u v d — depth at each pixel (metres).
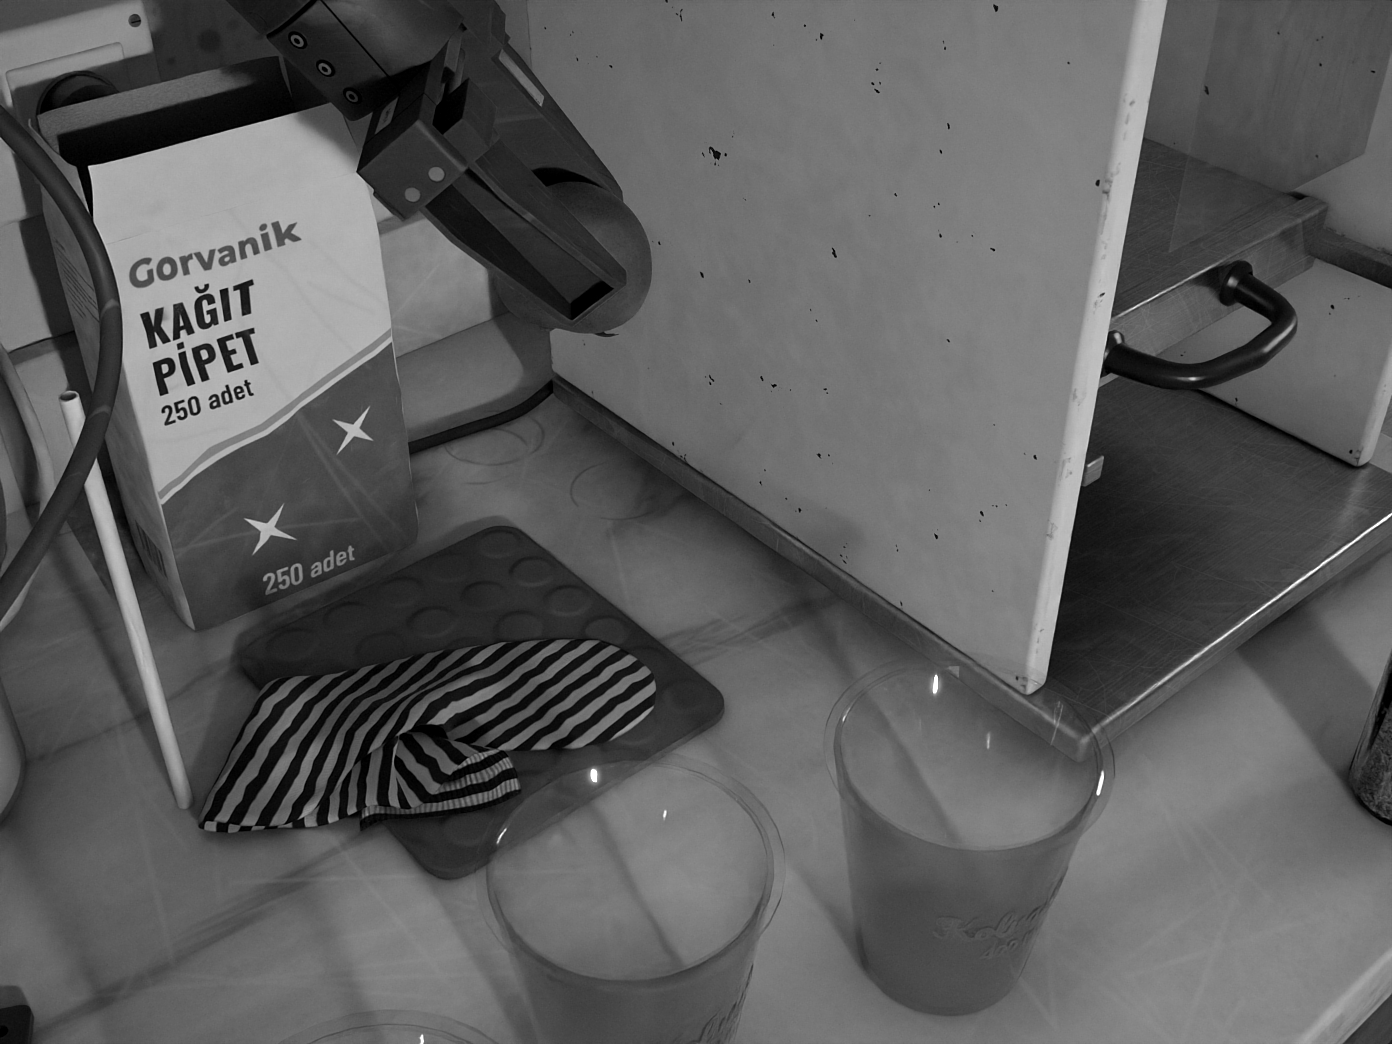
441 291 0.922
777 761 0.674
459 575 0.763
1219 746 0.680
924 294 0.610
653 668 0.712
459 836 0.636
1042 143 0.536
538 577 0.762
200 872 0.628
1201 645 0.689
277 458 0.713
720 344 0.727
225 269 0.651
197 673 0.717
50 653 0.728
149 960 0.596
